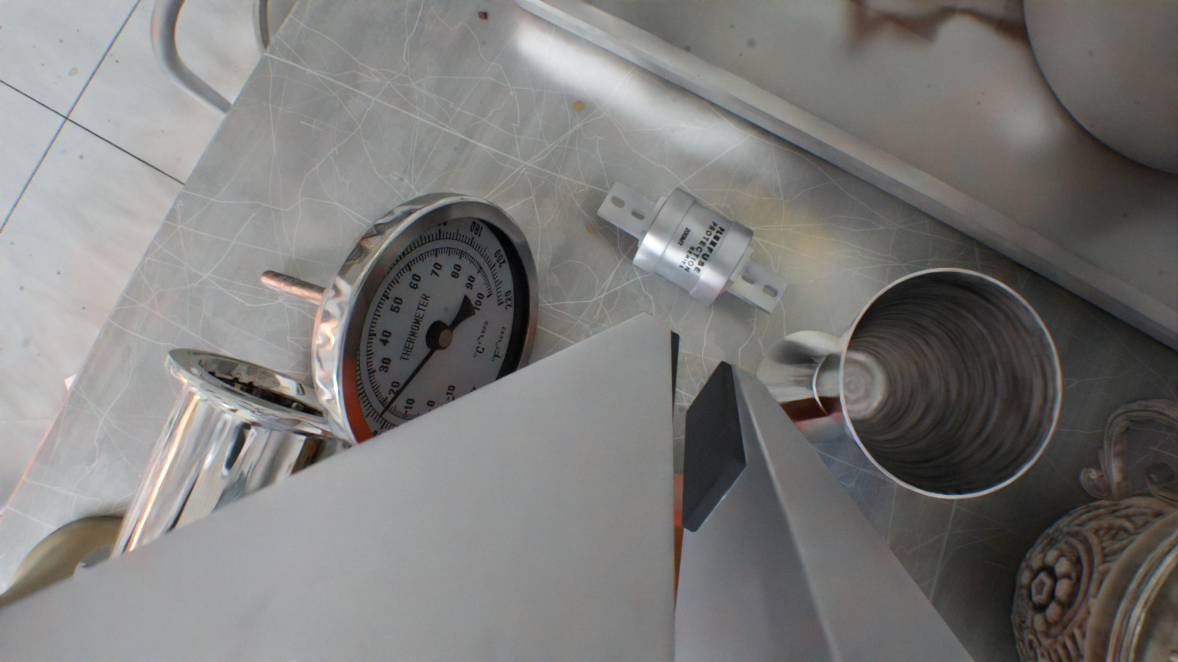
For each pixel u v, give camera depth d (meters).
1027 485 0.213
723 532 0.064
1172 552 0.141
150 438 0.225
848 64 0.225
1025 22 0.224
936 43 0.224
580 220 0.227
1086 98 0.207
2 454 0.617
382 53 0.235
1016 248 0.193
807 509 0.057
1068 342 0.217
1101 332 0.217
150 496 0.167
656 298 0.223
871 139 0.222
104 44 1.159
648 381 0.067
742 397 0.084
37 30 1.168
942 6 0.226
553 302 0.224
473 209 0.174
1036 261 0.193
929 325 0.155
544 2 0.203
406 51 0.235
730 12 0.228
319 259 0.229
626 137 0.229
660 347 0.083
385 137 0.232
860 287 0.221
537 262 0.226
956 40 0.224
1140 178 0.217
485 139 0.231
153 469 0.170
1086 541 0.170
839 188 0.225
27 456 0.645
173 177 1.130
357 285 0.147
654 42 0.201
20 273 1.123
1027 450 0.129
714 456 0.074
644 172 0.228
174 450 0.168
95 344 0.229
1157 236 0.215
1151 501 0.167
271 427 0.169
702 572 0.064
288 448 0.173
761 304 0.204
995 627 0.209
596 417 0.051
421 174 0.230
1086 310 0.218
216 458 0.166
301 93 0.235
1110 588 0.152
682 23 0.228
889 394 0.179
